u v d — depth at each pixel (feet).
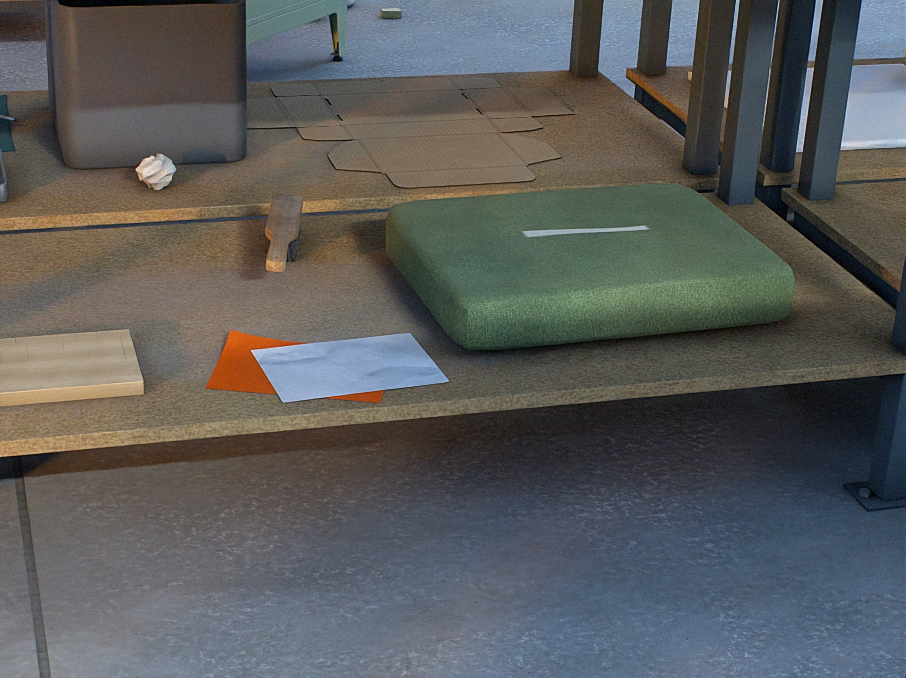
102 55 8.851
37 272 7.849
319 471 7.796
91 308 7.523
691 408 8.528
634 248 7.631
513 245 7.603
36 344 7.040
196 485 7.637
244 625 6.692
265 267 8.020
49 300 7.579
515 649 6.630
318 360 7.149
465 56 13.985
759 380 7.257
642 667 6.562
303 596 6.890
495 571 7.118
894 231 8.809
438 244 7.606
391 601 6.886
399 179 9.144
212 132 9.180
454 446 8.067
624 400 8.573
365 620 6.760
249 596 6.873
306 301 7.693
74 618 6.681
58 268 7.900
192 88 9.052
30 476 7.640
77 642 6.543
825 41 8.864
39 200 8.660
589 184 9.236
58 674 6.359
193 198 8.782
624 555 7.275
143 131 9.074
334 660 6.514
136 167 9.157
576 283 7.280
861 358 7.418
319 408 6.776
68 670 6.383
